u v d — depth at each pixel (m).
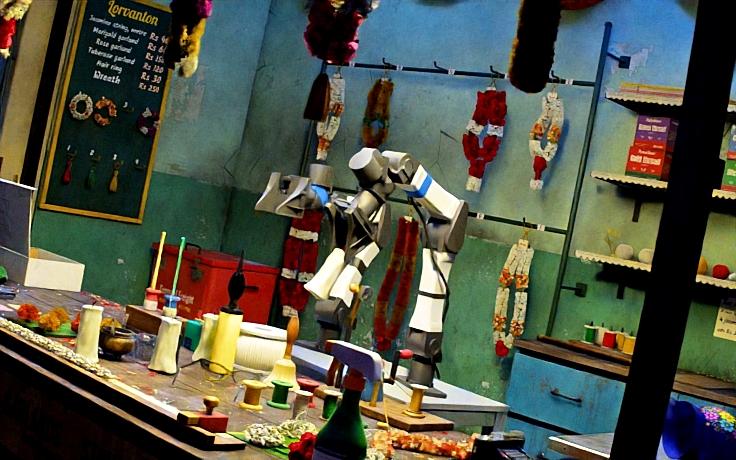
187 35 1.743
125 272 5.251
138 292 5.326
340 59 1.489
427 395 2.505
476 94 4.608
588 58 4.233
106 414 1.786
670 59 3.973
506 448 1.800
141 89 5.131
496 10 4.588
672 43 3.974
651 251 3.791
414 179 2.429
